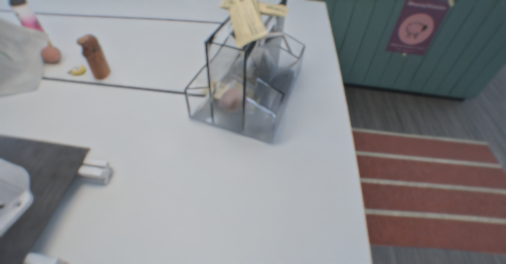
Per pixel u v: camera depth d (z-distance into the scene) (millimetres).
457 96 1908
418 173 1505
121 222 506
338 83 848
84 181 560
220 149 648
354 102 1906
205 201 553
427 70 1773
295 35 1037
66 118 681
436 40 1601
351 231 523
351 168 630
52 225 488
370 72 1845
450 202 1379
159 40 963
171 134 669
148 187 565
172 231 504
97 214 512
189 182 581
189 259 470
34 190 488
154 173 590
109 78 804
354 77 1893
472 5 1414
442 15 1478
